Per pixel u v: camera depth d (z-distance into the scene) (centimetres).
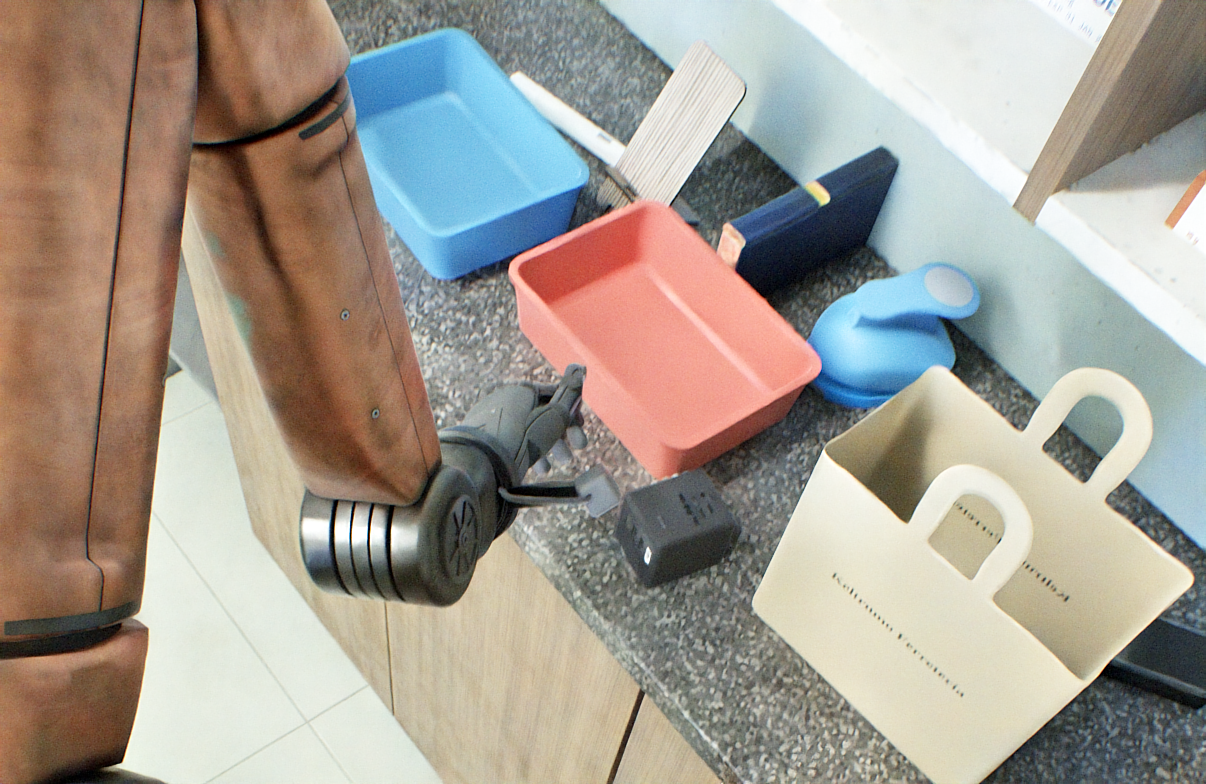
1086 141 59.4
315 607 164.4
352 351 44.7
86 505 32.3
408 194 98.7
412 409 49.6
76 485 31.9
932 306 87.6
